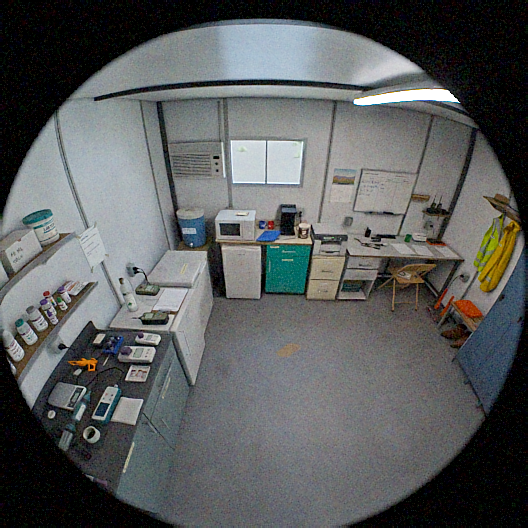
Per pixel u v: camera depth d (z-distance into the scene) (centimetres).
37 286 113.2
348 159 269.2
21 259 85.9
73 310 114.4
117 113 170.5
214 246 346.7
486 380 184.2
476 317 236.0
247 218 271.6
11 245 79.6
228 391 217.7
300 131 253.6
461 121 215.1
